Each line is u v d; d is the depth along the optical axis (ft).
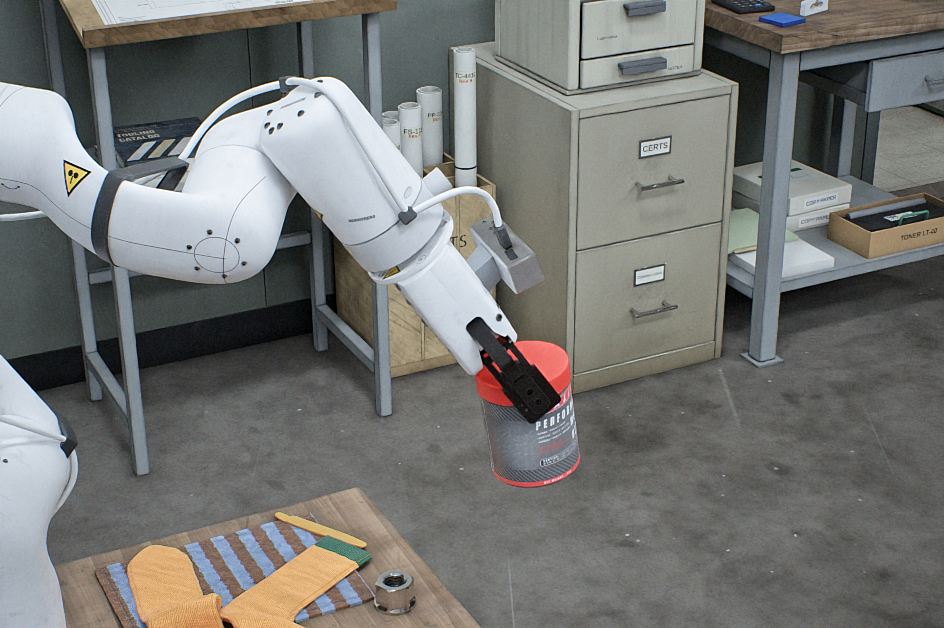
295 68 12.511
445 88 13.209
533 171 12.106
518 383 3.832
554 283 12.158
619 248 12.080
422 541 10.474
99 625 5.237
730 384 12.547
